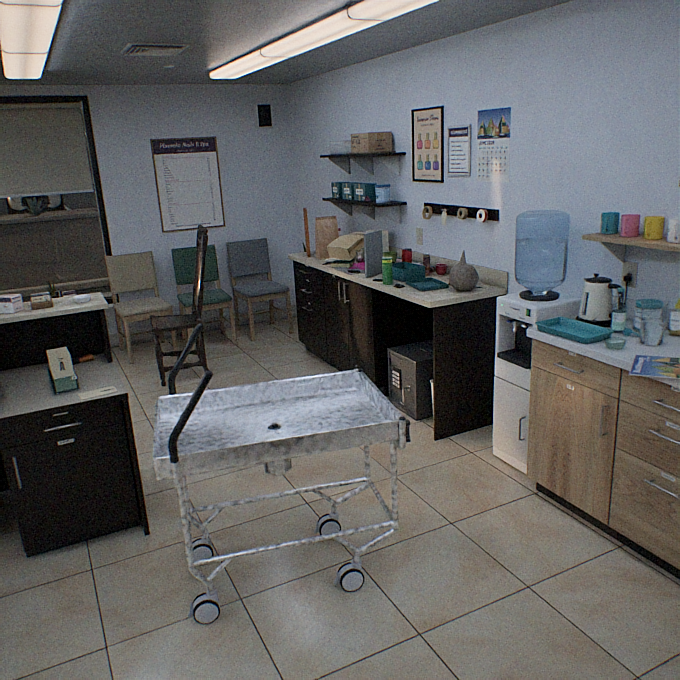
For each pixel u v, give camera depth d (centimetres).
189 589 269.9
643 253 297.5
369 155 463.6
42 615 258.9
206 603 246.6
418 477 350.7
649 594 253.3
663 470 250.1
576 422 288.1
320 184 604.2
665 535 254.6
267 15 307.1
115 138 576.2
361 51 440.5
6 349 324.4
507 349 351.3
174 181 608.0
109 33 331.6
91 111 562.2
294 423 260.8
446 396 387.7
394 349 436.2
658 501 254.8
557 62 323.5
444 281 414.3
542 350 299.9
